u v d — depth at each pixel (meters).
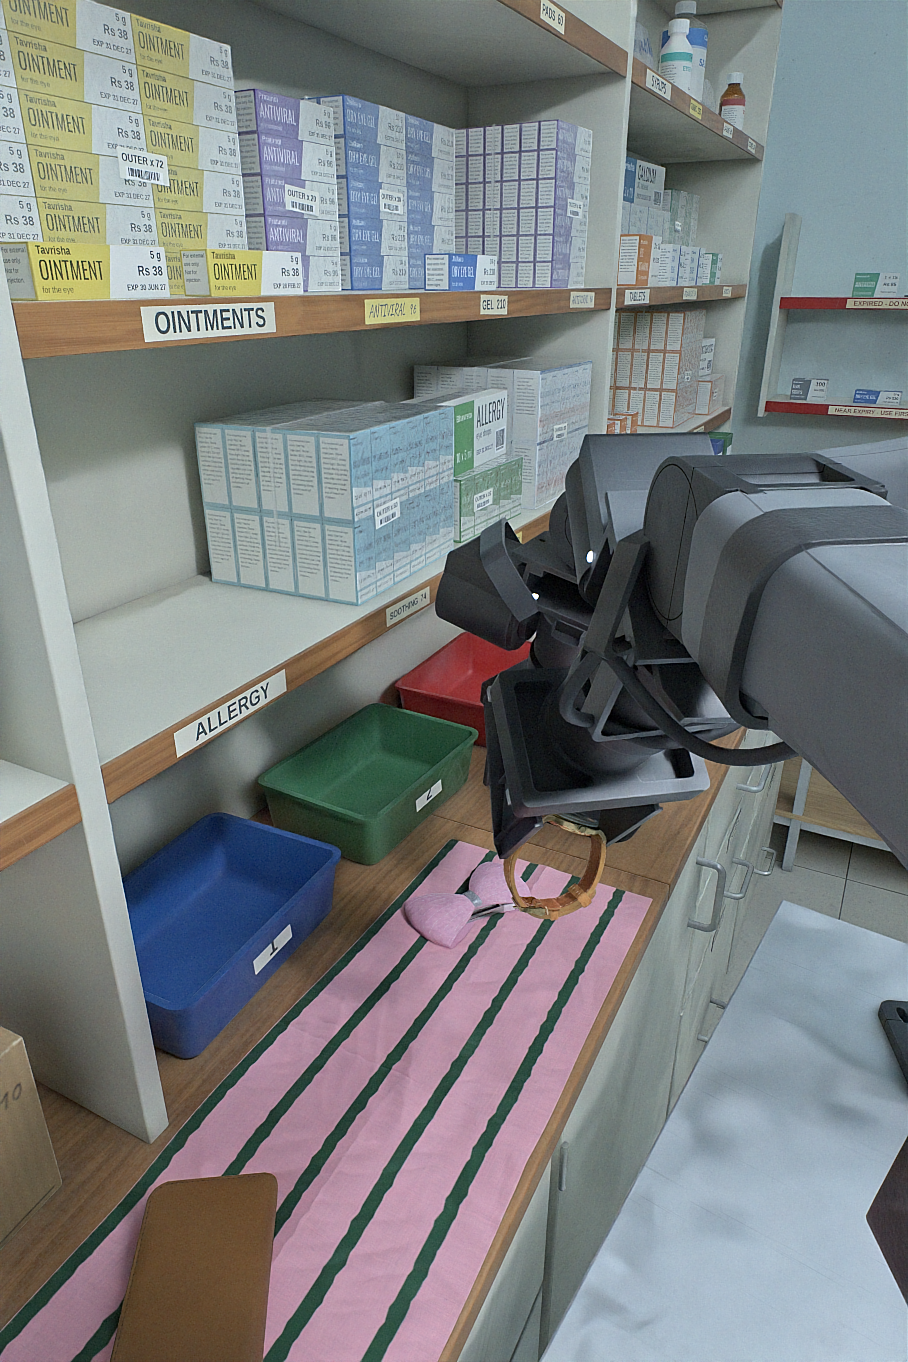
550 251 0.968
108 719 0.545
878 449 0.466
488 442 0.953
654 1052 1.058
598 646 0.332
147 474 0.737
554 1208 0.718
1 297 0.385
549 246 0.967
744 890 1.377
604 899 0.826
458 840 0.915
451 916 0.777
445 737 1.021
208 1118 0.611
